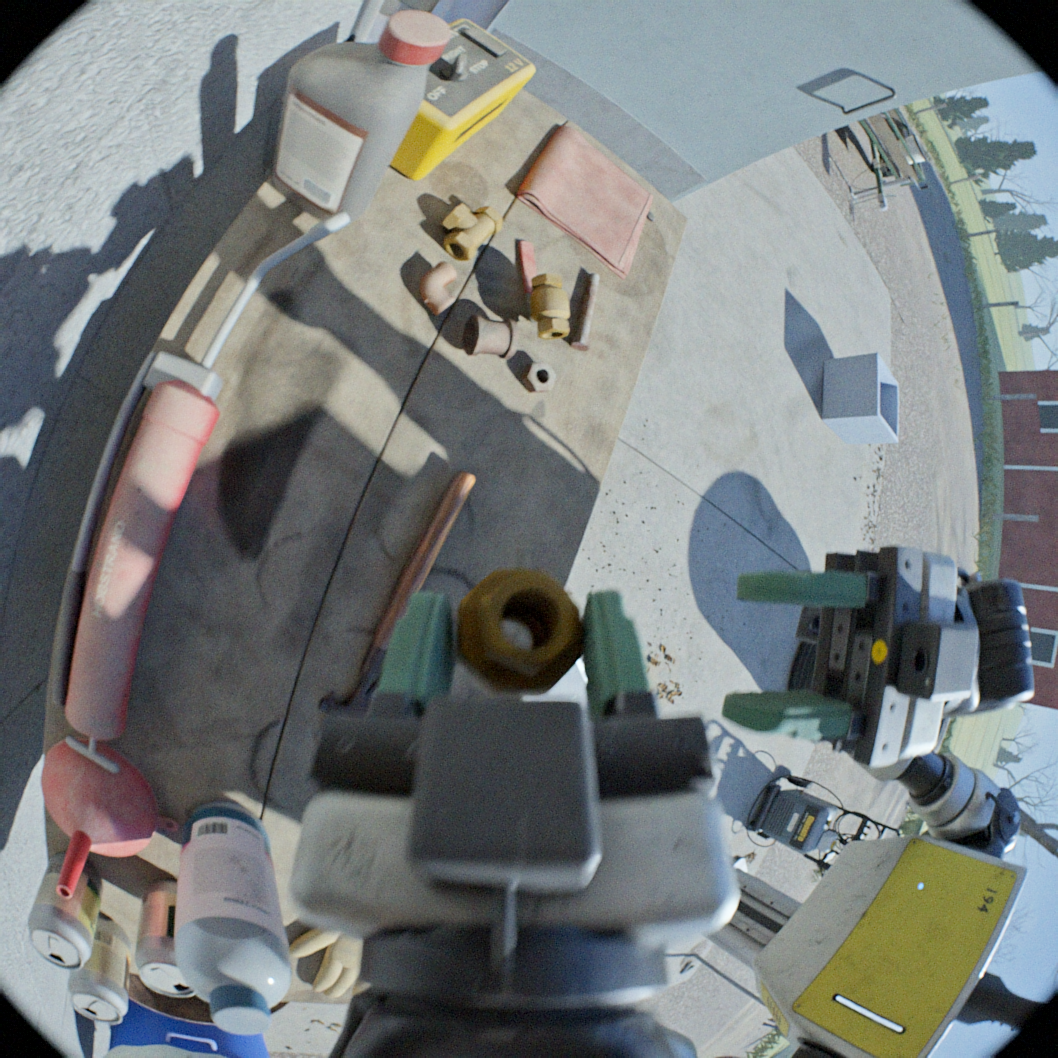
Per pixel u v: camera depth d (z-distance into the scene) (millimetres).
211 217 453
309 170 286
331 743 104
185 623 332
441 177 406
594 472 524
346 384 388
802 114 980
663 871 79
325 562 392
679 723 108
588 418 515
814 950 339
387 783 97
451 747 82
